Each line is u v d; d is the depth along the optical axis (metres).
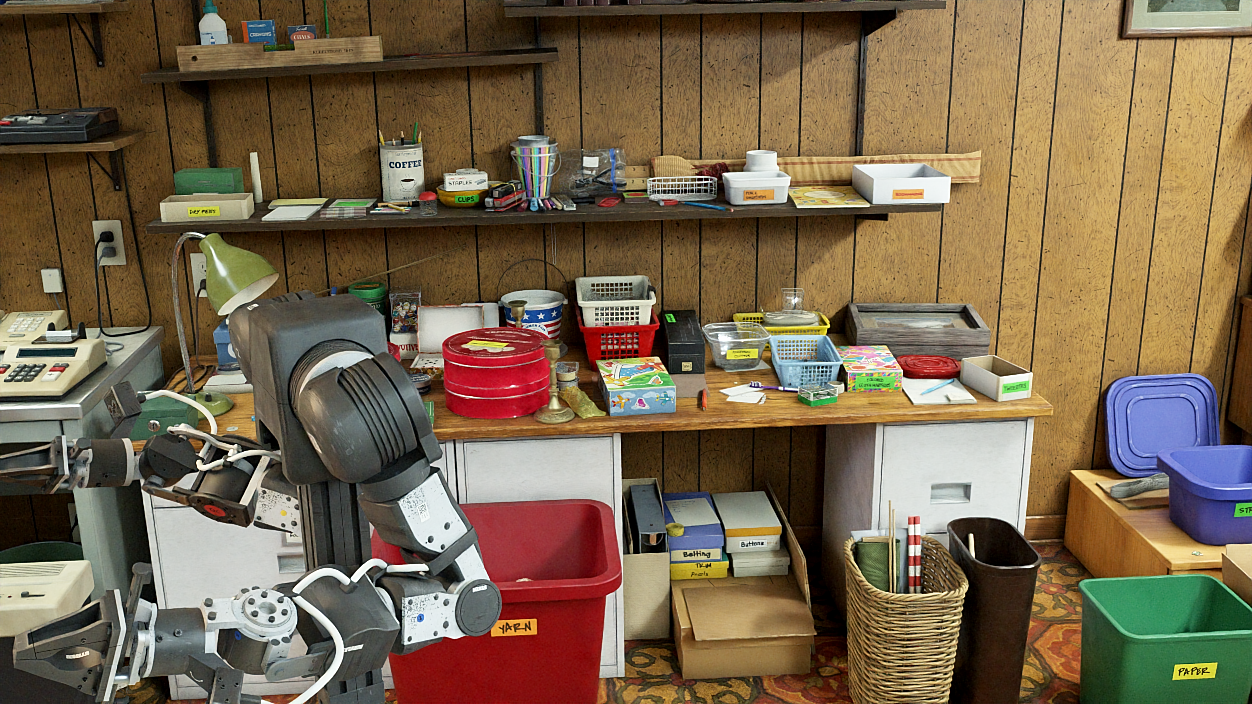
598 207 2.890
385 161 2.963
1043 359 3.354
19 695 2.452
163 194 3.057
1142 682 2.493
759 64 3.068
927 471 2.770
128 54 2.953
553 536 2.707
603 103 3.067
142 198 3.056
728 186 2.880
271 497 1.434
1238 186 3.248
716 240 3.191
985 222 3.228
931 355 2.999
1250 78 3.164
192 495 1.437
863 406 2.716
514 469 2.698
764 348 3.131
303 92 3.008
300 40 2.774
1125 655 2.485
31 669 0.988
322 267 3.139
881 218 2.956
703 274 3.216
